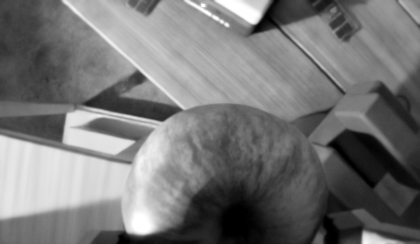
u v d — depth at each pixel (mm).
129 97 1228
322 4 338
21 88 1205
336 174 227
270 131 96
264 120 101
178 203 89
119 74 1220
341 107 265
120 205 324
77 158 319
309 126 330
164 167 93
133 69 1221
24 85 1205
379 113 225
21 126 1217
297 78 346
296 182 91
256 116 102
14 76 1200
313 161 99
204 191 89
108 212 324
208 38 339
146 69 339
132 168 108
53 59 1203
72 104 1055
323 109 350
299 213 92
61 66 1207
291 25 342
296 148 96
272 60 344
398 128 226
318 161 102
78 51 1206
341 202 232
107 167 321
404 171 240
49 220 322
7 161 315
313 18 342
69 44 1202
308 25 342
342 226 97
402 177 255
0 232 321
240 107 108
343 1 342
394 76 351
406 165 230
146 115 1236
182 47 339
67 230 324
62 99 1217
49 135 1225
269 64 344
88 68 1213
